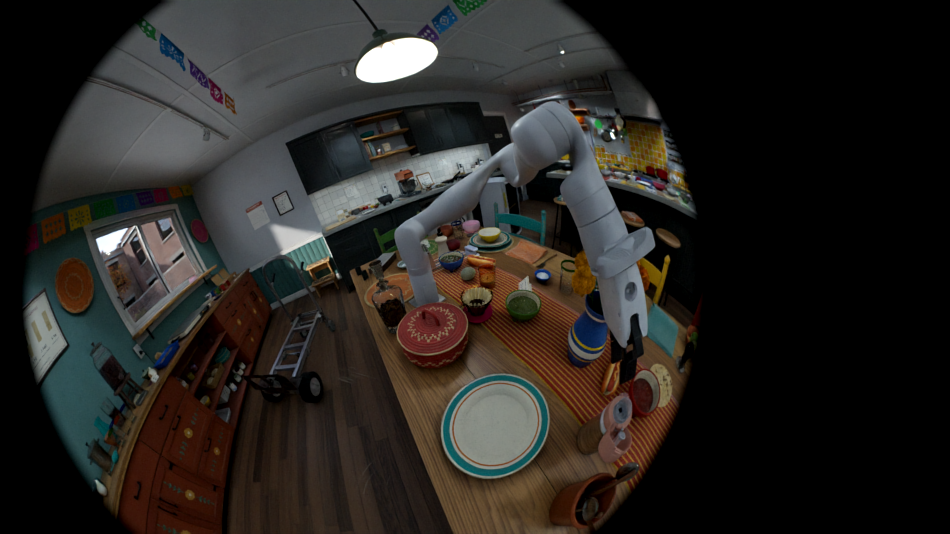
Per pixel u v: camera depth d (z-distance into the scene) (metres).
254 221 2.720
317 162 2.319
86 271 0.431
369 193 2.904
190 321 1.355
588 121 1.083
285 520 0.527
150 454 0.340
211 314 1.648
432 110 2.228
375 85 1.874
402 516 0.499
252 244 2.845
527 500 0.114
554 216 2.319
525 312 0.476
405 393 0.488
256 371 1.951
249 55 0.625
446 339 0.478
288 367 1.458
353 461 0.882
